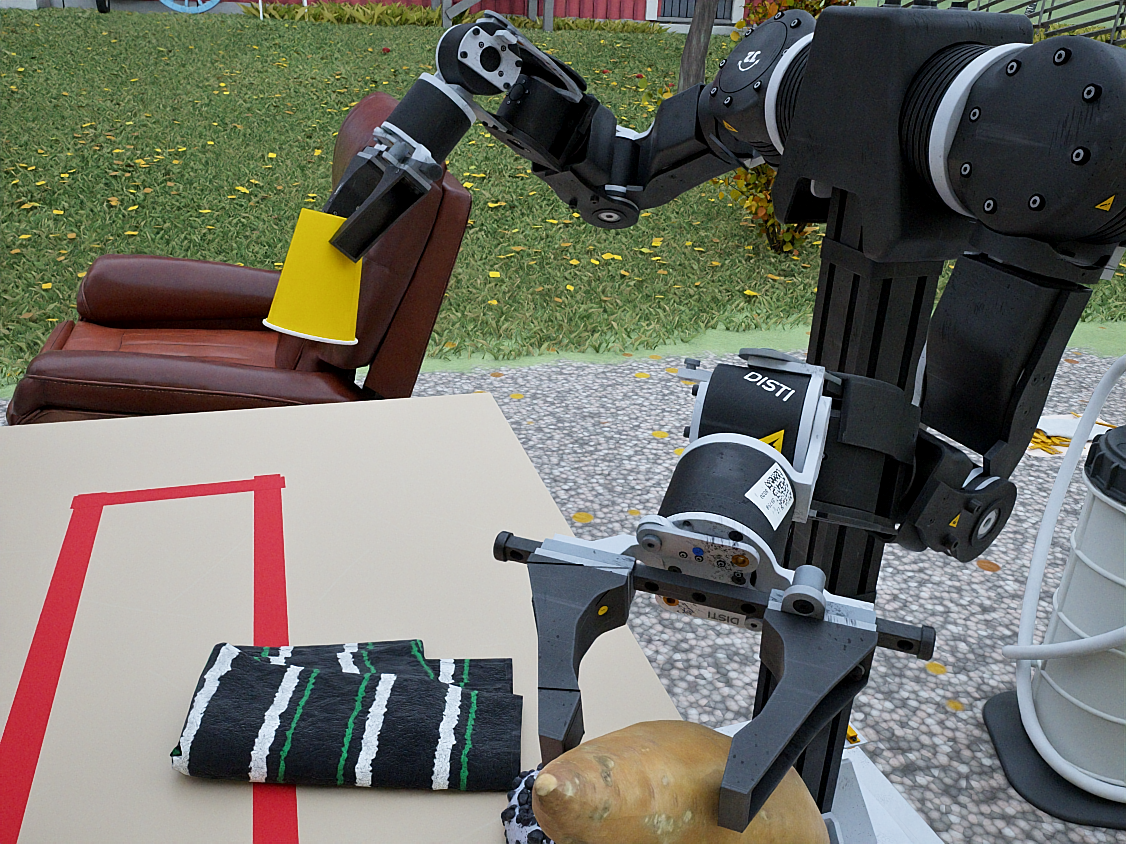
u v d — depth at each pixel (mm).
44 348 2101
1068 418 3293
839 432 501
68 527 1021
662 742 335
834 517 496
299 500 1096
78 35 8318
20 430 1231
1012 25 621
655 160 879
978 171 550
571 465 2802
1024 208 522
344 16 9976
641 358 3666
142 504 1072
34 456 1167
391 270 1755
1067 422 3234
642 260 4681
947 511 555
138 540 1003
